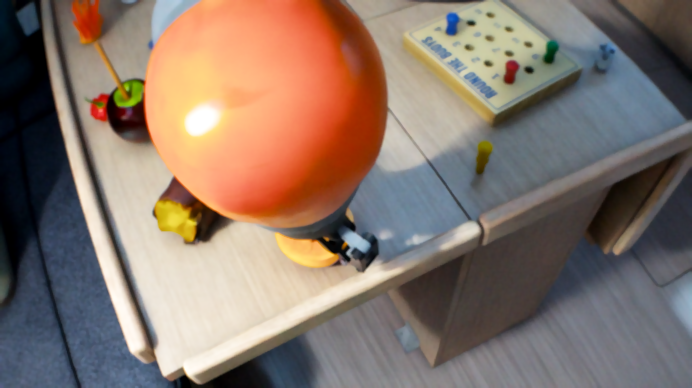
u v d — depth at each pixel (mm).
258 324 558
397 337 1329
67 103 683
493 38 676
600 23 1686
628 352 1291
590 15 1701
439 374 1295
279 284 591
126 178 649
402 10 728
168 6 271
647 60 1623
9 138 1041
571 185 594
